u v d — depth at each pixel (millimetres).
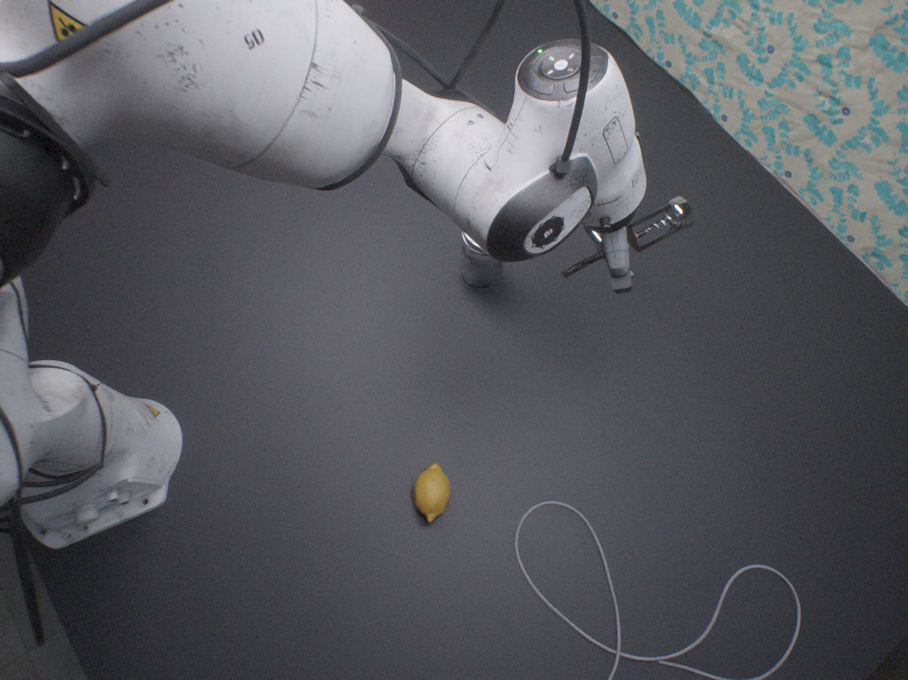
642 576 759
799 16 840
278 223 926
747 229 979
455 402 833
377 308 881
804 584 767
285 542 748
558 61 434
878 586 771
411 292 894
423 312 883
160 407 788
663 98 1079
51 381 568
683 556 772
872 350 907
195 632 702
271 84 257
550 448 816
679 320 905
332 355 848
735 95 1006
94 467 608
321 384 831
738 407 857
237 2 235
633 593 751
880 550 790
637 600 748
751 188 1012
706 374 873
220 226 917
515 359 864
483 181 463
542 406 839
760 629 743
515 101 444
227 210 929
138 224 910
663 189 999
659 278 931
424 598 734
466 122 494
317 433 804
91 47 216
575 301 906
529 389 847
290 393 823
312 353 847
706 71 1036
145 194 931
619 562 764
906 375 894
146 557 730
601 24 1144
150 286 871
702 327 903
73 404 554
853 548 789
